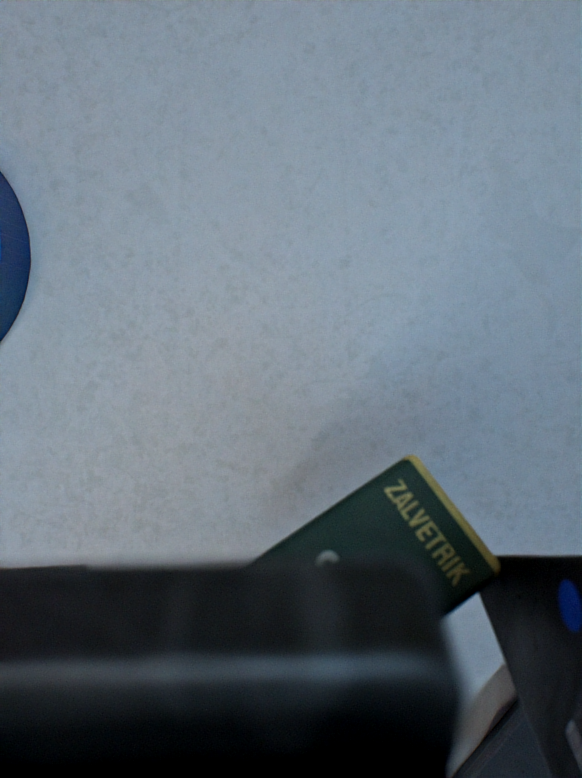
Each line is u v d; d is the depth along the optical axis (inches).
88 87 10.29
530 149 9.92
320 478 10.42
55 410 10.63
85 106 10.31
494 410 10.18
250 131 10.17
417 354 10.21
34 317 10.56
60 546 10.76
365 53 9.99
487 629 10.39
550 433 10.15
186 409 10.49
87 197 10.39
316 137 10.11
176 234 10.34
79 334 10.53
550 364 10.09
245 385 10.41
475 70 9.90
